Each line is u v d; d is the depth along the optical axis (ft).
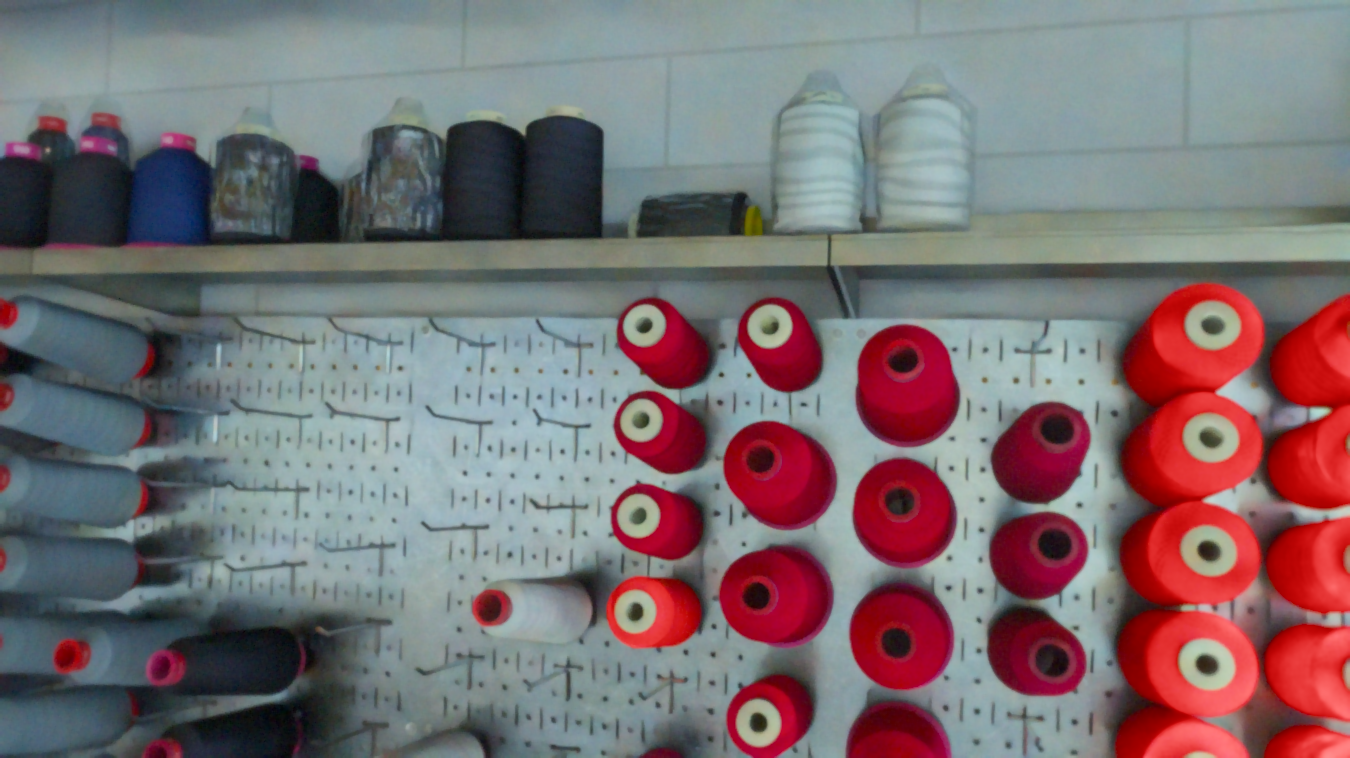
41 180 3.012
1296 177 2.537
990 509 2.648
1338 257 1.926
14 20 3.719
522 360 3.035
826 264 2.198
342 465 3.195
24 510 2.971
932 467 2.693
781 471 2.364
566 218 2.462
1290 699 2.309
